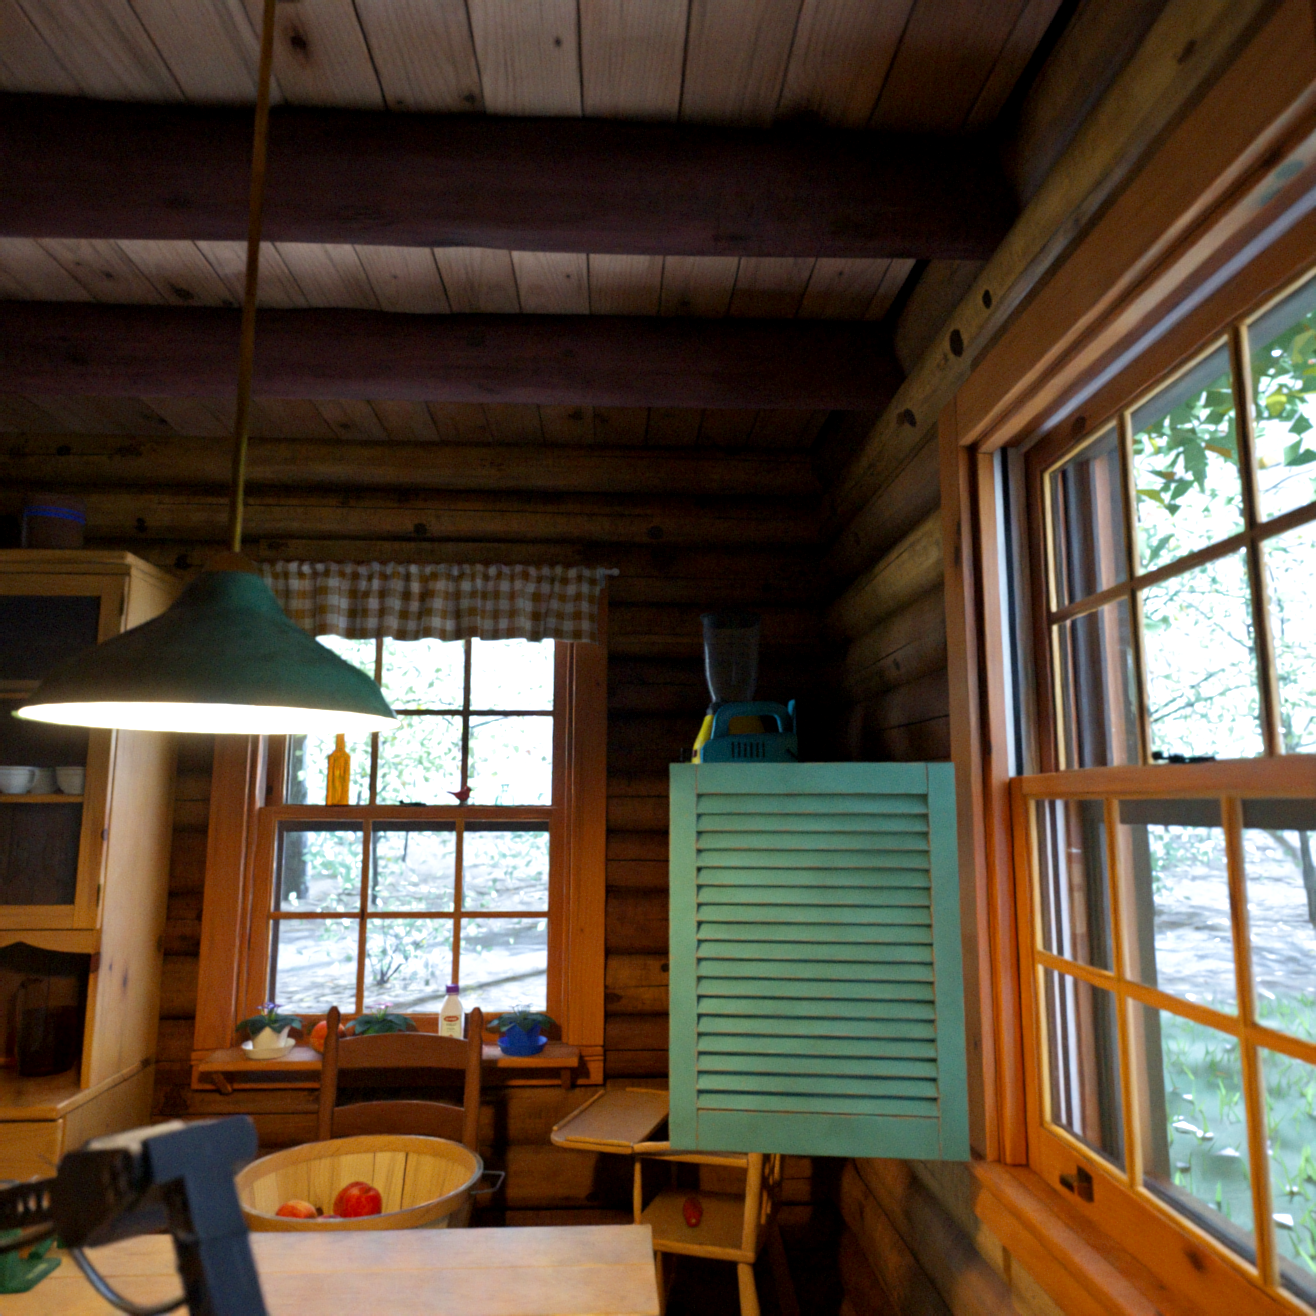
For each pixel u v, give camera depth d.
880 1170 2.067
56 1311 1.407
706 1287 2.492
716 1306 2.480
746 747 2.000
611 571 2.665
